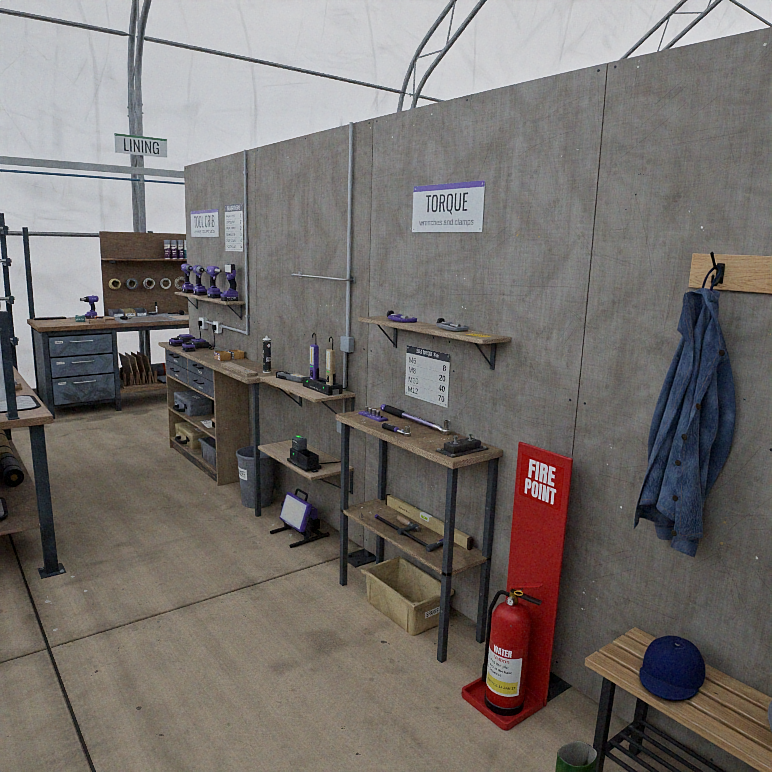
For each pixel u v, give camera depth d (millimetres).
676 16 9440
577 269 2155
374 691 2400
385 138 2908
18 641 2605
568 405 2248
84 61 6424
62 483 4363
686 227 1833
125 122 6798
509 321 2428
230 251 4423
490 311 2502
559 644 2398
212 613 2880
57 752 2033
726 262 1734
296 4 7170
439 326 2582
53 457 4883
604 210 2045
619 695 2198
